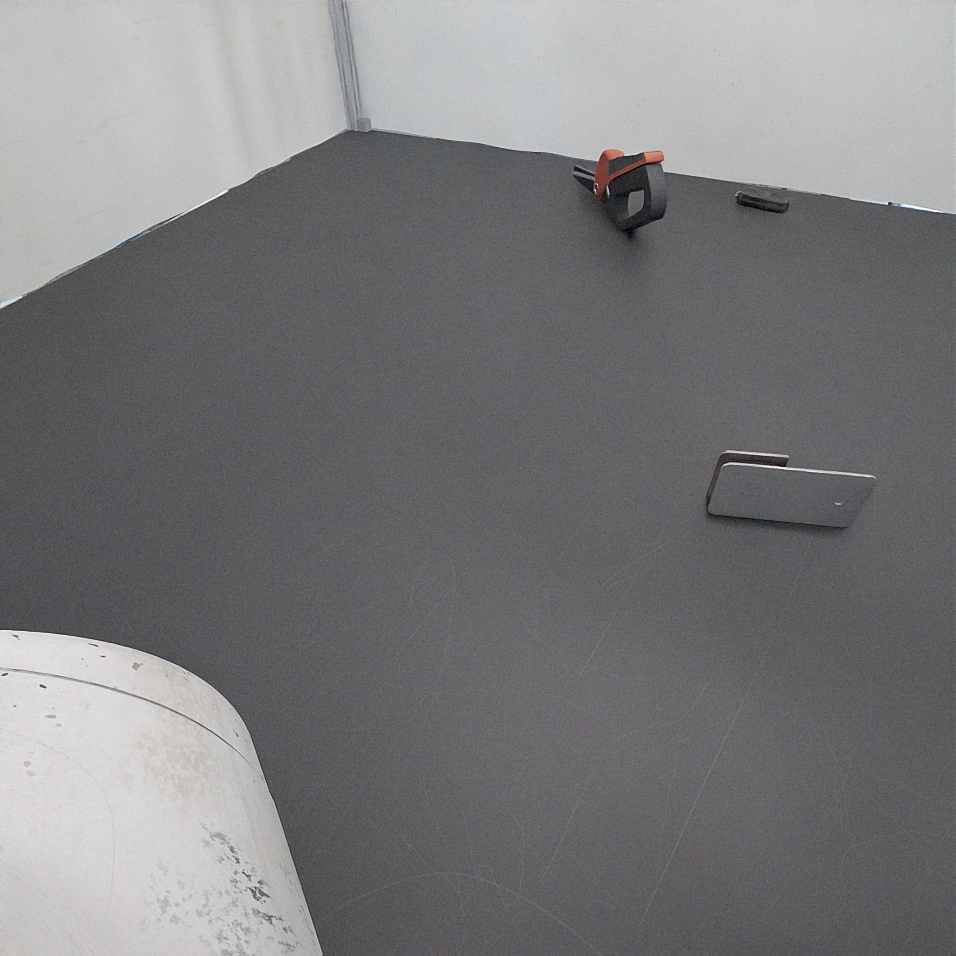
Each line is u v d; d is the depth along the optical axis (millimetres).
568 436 531
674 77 875
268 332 655
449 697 370
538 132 1007
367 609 414
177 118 827
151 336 654
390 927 292
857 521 460
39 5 652
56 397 583
